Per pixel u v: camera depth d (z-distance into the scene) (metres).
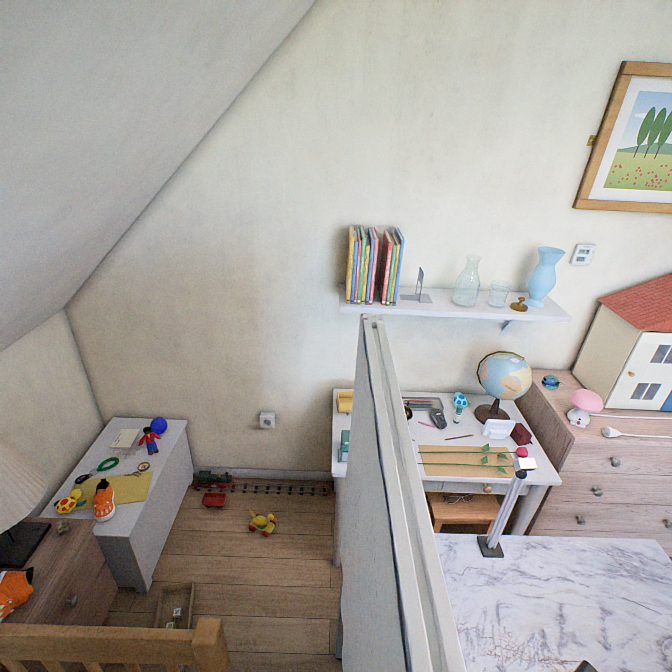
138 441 1.800
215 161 1.348
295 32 1.166
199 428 1.982
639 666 0.883
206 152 1.334
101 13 0.441
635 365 1.417
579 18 1.142
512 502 0.998
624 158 1.318
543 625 0.947
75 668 1.255
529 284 1.435
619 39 1.166
